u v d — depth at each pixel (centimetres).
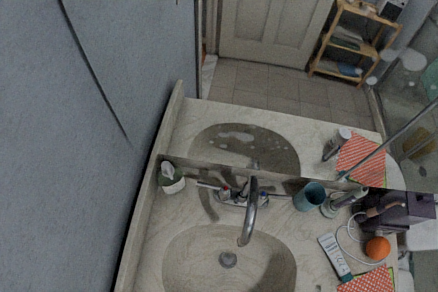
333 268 55.3
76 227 30.8
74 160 29.2
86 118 30.8
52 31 20.1
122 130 44.1
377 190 63.8
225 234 70.6
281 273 63.0
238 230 65.6
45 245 23.4
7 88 16.0
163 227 59.0
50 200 24.5
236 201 62.4
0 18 13.0
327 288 52.5
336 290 52.1
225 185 58.9
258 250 70.0
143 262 53.9
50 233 24.5
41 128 21.7
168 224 59.5
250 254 69.8
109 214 42.6
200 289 63.2
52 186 24.8
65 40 22.6
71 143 28.0
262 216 62.3
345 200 53.7
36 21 17.3
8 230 17.3
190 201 63.2
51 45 20.6
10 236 17.5
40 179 22.4
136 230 49.2
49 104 22.5
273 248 66.4
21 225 19.3
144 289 50.4
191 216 61.1
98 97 33.1
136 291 49.9
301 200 58.6
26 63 17.7
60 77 23.4
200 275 65.7
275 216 62.5
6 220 17.1
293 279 55.5
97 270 38.2
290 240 59.2
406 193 46.2
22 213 19.5
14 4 13.9
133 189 55.0
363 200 64.2
